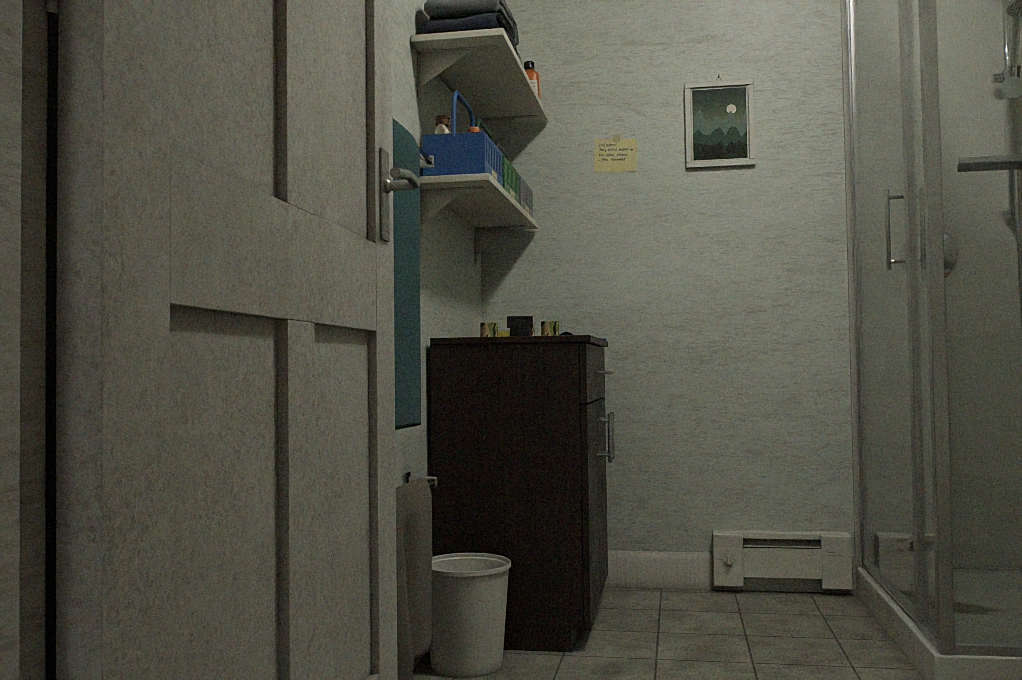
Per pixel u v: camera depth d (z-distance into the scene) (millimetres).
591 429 2428
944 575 1987
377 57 1490
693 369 2986
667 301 3007
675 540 2979
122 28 753
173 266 830
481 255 3121
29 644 694
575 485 2322
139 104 777
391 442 1533
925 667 2060
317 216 1241
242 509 994
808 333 2926
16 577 665
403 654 1758
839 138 2927
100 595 711
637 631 2487
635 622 2575
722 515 2955
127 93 759
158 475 797
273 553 1075
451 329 2688
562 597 2319
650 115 3035
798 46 2958
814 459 2911
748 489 2944
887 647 2314
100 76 725
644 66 3044
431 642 2056
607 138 3058
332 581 1274
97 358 718
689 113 2997
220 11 962
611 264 3043
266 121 1077
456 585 2120
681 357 2993
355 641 1369
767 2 2980
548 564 2328
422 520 1971
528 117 3010
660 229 3018
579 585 2312
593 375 2516
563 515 2325
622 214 3041
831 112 2934
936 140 2017
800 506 2914
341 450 1322
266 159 1075
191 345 888
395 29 2195
